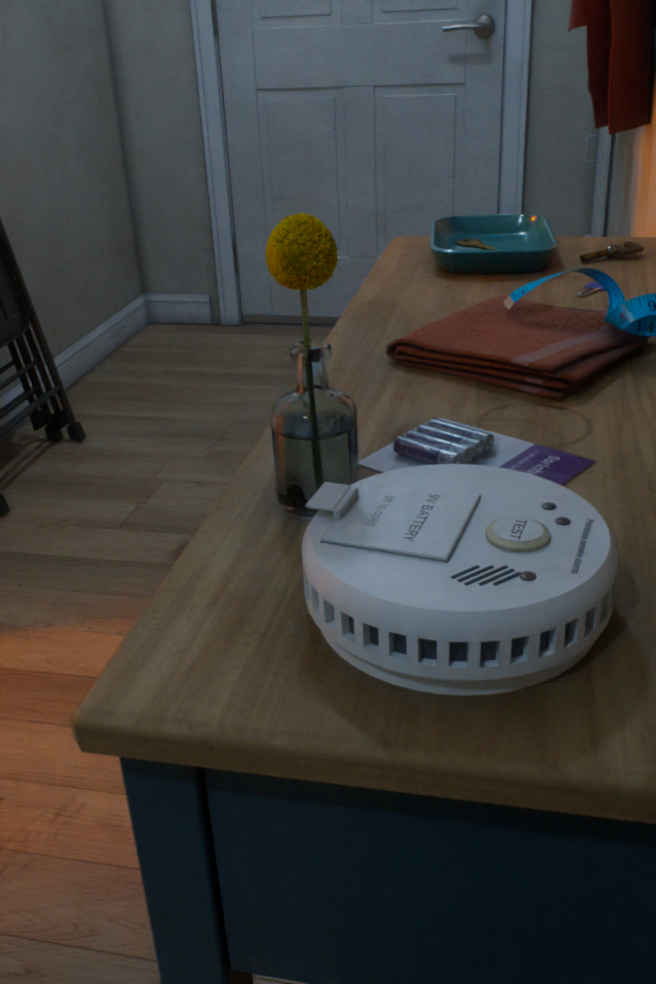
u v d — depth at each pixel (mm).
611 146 2290
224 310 3491
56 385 2546
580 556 385
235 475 565
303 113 3138
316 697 376
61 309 2950
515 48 2903
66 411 2577
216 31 3066
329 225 3288
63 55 2871
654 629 406
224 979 453
